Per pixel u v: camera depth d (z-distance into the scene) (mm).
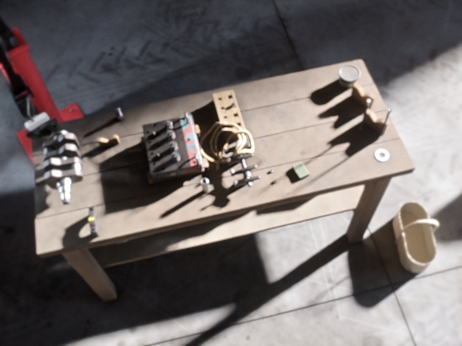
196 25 3606
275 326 2527
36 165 2120
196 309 2588
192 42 3523
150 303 2614
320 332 2501
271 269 2678
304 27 3551
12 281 2703
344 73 2219
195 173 2067
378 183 2150
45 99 2748
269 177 2042
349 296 2597
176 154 1969
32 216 2896
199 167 1994
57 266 2737
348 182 2015
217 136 2118
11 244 2813
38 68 3469
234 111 2159
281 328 2520
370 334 2483
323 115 2184
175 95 3293
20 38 2455
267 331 2516
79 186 2060
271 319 2545
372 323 2510
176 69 3405
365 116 2049
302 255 2709
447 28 3497
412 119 3120
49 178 1935
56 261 2752
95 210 1968
